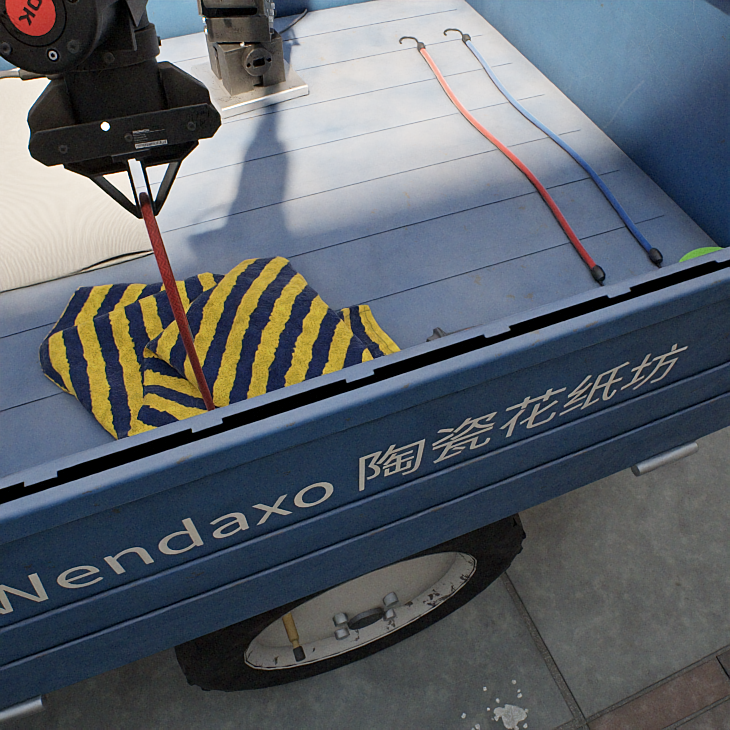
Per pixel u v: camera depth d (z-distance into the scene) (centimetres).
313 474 37.8
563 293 72.1
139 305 66.9
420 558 76.3
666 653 98.8
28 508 29.0
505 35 104.9
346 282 72.7
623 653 98.9
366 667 97.5
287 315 62.9
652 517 112.1
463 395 37.4
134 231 75.6
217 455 31.2
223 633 64.9
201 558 40.4
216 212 79.2
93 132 37.5
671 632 100.7
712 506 113.4
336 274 73.4
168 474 30.9
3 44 30.7
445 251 75.7
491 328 35.3
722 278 37.8
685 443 62.7
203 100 41.7
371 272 73.6
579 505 113.4
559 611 102.7
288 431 32.0
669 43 74.3
